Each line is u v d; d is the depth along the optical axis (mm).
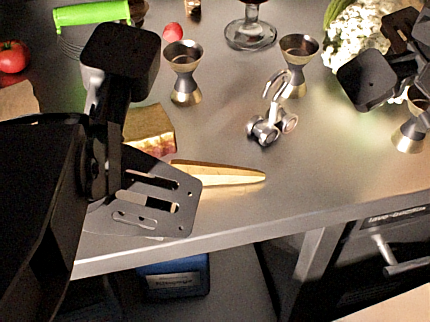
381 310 542
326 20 728
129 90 271
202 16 771
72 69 672
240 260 1213
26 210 147
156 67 289
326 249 629
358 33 555
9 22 770
